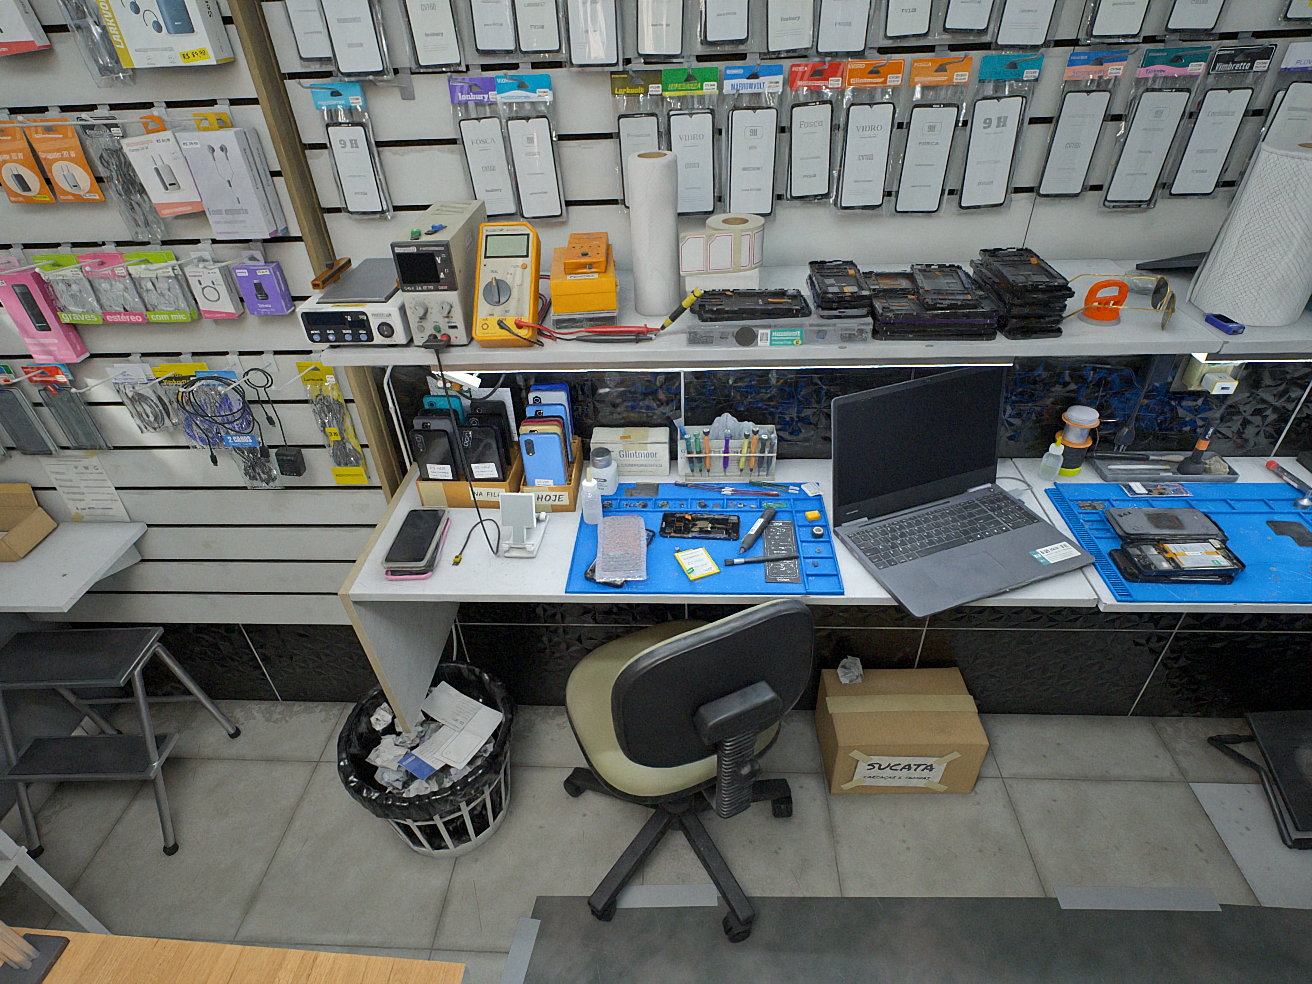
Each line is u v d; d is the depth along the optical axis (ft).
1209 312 3.459
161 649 5.758
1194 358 4.459
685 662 3.556
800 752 6.334
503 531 4.538
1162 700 6.327
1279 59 3.523
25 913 5.495
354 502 5.199
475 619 6.196
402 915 5.369
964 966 4.944
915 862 5.527
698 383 4.761
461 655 6.473
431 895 5.477
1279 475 4.673
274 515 5.311
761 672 3.826
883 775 5.803
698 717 3.687
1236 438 4.789
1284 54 3.510
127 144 3.701
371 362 3.502
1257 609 3.795
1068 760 6.165
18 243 4.198
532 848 5.739
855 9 3.441
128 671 5.383
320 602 5.826
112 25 3.347
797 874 5.491
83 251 4.205
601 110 3.811
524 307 3.407
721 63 3.657
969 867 5.480
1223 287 3.372
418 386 4.885
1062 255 4.121
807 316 3.342
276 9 3.623
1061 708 6.468
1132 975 4.860
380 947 5.199
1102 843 5.584
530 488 4.561
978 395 4.329
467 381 3.597
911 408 4.202
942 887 5.371
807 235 4.131
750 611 3.720
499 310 3.413
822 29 3.495
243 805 6.145
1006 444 4.909
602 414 4.939
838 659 6.248
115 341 4.539
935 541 4.201
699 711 3.689
